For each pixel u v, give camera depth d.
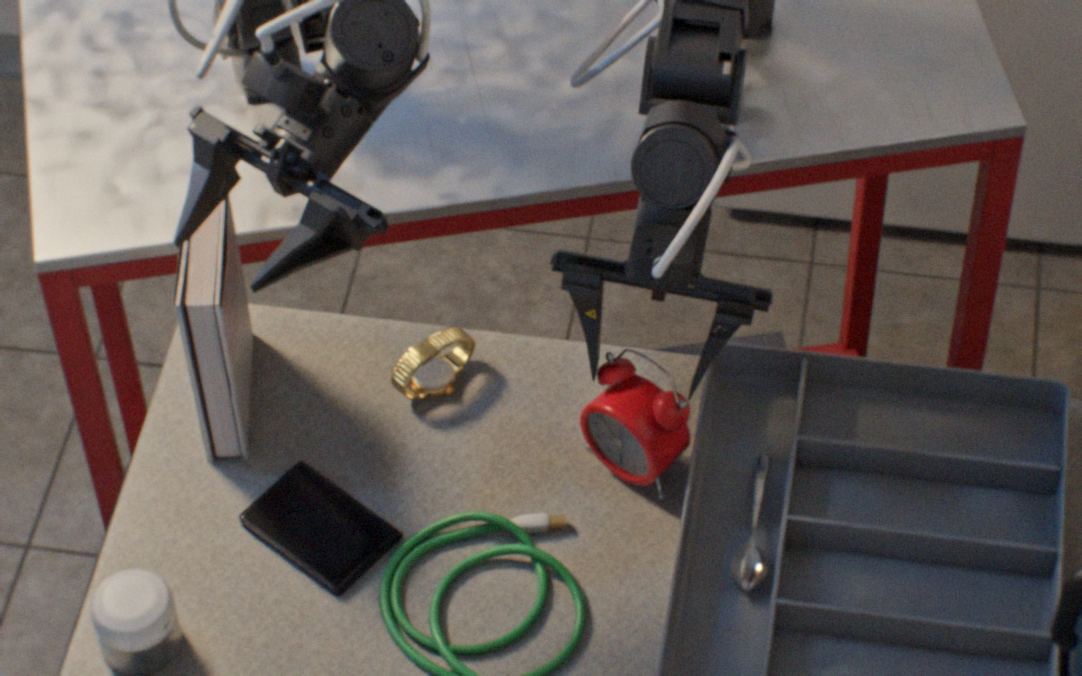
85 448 2.333
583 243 3.384
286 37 2.181
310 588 1.953
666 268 1.801
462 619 1.932
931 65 2.268
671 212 1.913
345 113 1.798
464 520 1.975
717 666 1.897
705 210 1.813
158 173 2.196
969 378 2.029
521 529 1.966
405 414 2.061
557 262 1.953
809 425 2.042
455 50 2.290
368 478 2.020
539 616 1.933
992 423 2.041
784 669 1.895
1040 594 1.934
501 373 2.087
